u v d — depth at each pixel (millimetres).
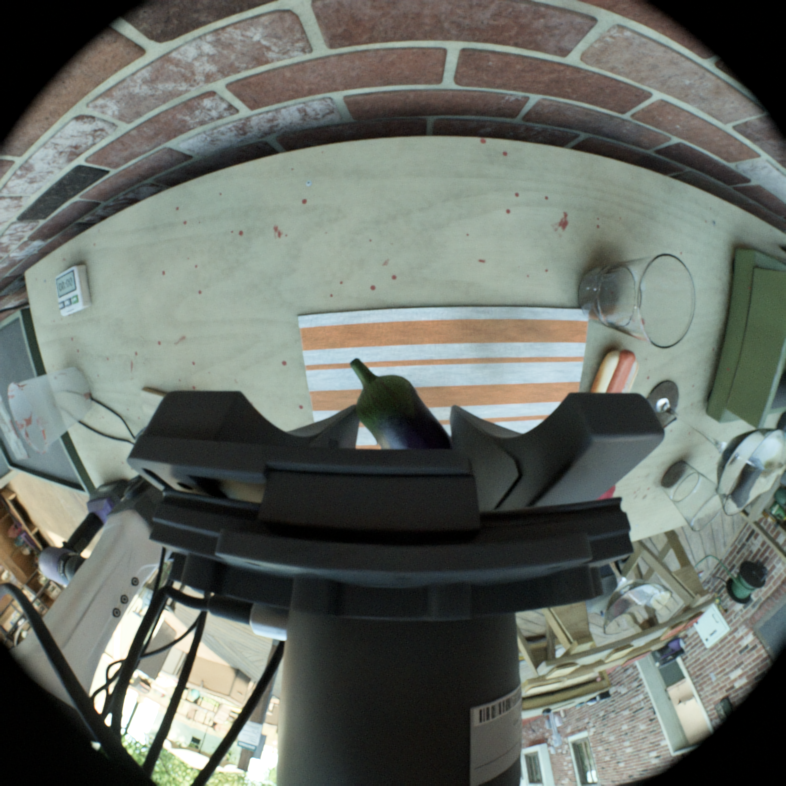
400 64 168
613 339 291
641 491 380
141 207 243
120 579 159
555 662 942
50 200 194
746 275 206
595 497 62
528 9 86
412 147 229
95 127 128
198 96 159
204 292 287
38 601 1776
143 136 182
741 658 1125
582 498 62
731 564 1814
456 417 143
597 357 301
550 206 243
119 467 401
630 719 2301
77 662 82
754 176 169
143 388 331
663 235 238
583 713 3564
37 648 62
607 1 57
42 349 316
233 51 116
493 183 239
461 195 246
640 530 418
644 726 1938
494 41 127
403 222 258
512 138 311
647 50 84
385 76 186
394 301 289
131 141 180
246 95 180
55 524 2177
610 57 110
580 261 262
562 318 283
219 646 2851
